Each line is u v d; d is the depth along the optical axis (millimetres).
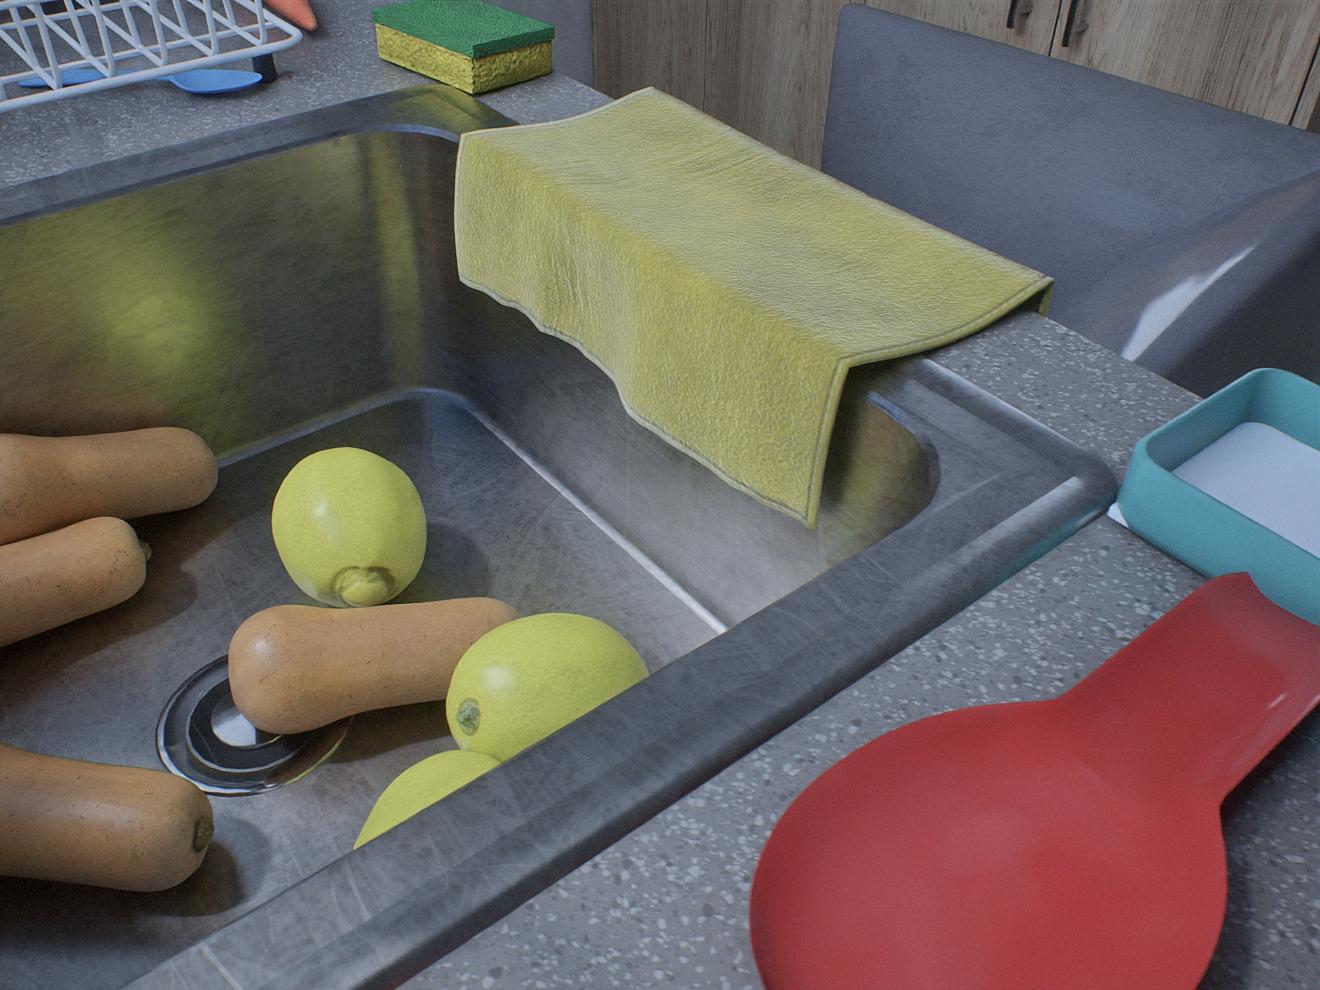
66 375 599
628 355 543
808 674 331
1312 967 267
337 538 543
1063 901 271
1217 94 1412
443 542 629
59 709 533
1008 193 1283
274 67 697
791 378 461
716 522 558
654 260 510
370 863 282
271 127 634
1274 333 991
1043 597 362
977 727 306
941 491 399
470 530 637
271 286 650
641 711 321
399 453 690
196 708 535
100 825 435
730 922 274
